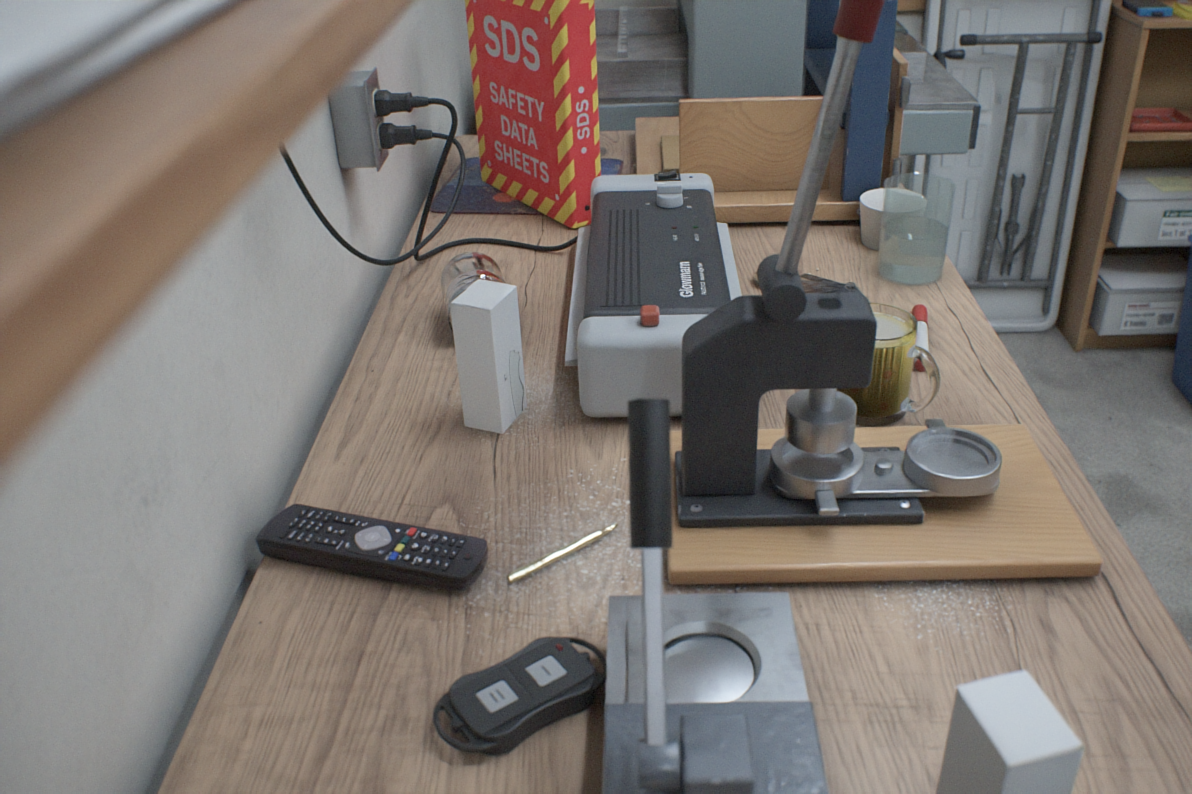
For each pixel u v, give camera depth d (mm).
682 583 841
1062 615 805
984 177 2877
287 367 1031
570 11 1339
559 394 1109
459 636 809
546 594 846
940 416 1049
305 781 696
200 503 820
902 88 1380
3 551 562
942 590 834
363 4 285
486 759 708
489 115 1574
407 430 1059
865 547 846
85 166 158
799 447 867
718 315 836
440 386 1131
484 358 1008
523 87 1466
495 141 1584
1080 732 709
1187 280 2671
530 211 1546
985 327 1204
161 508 753
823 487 865
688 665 713
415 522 931
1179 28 2711
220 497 860
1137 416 2675
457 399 1107
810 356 822
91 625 652
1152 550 2232
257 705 755
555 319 1256
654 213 1269
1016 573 830
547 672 747
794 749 634
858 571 831
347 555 860
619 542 899
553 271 1372
